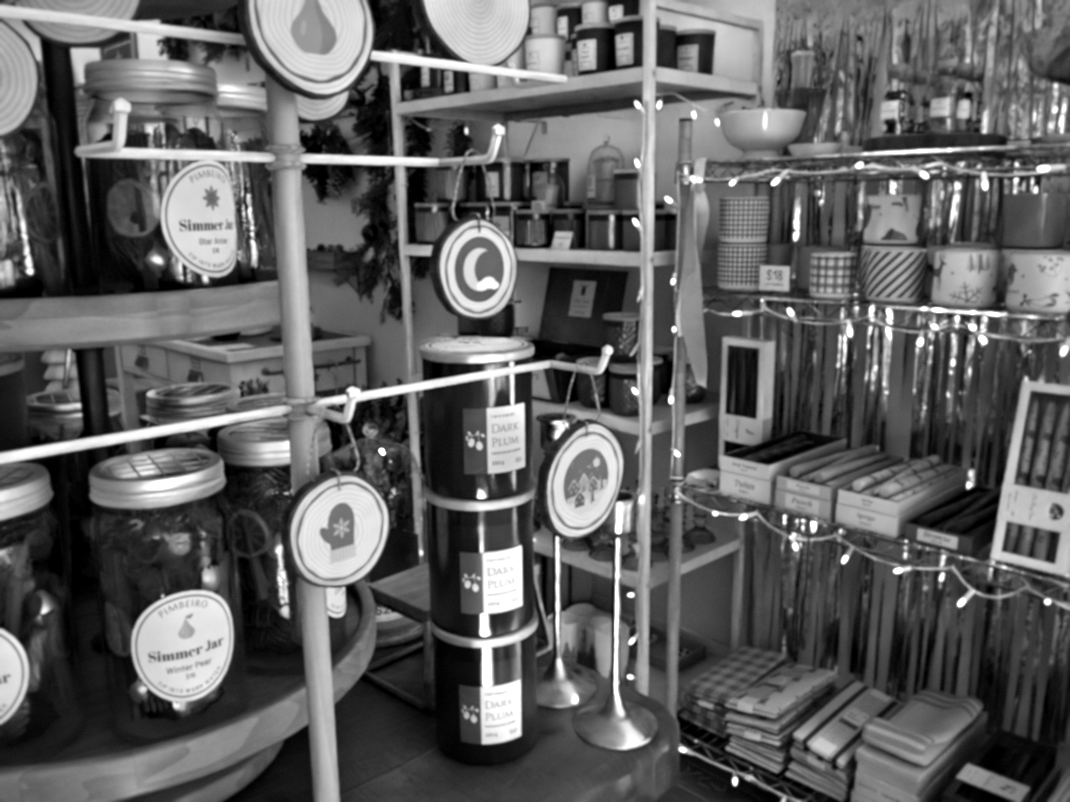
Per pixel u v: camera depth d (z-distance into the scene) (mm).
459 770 707
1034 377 1658
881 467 1688
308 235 3376
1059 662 1689
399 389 539
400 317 3039
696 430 2229
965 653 1830
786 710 1756
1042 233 1380
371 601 748
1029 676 1745
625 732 741
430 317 2922
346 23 445
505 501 669
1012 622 1748
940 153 1448
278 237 473
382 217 2821
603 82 1701
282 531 468
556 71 1835
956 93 1357
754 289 1698
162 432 444
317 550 477
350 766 713
